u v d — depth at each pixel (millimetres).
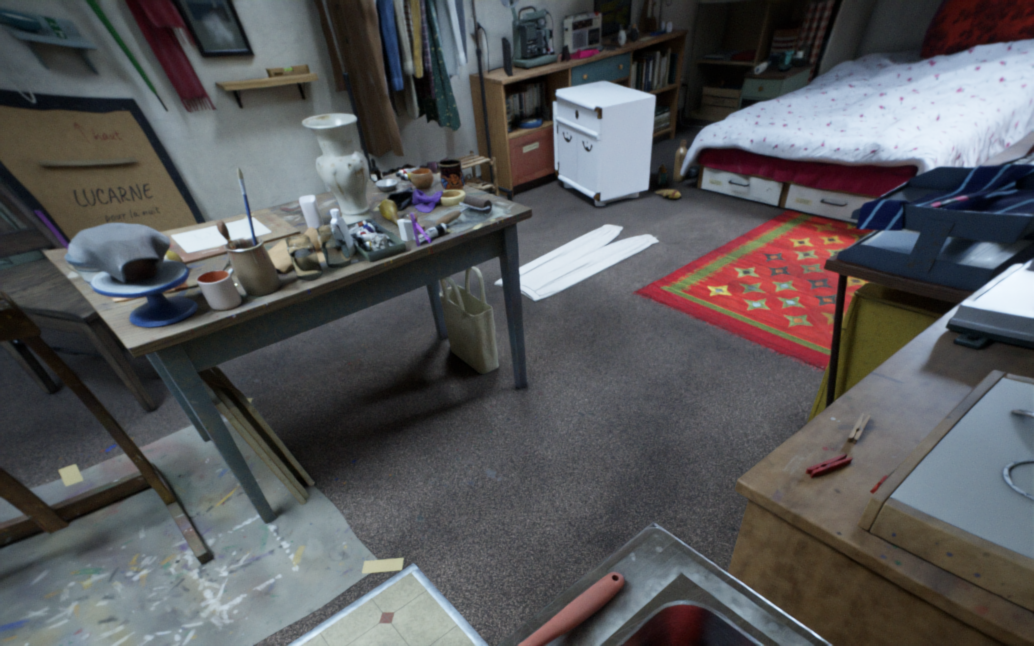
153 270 1472
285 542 1928
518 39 4006
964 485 744
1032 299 1109
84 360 2869
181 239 1922
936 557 718
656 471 2076
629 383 2496
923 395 979
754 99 4642
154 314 1517
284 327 1705
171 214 3292
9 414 2553
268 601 1756
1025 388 878
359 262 1758
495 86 3921
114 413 2535
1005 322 1047
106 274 1497
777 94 4506
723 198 4052
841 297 1678
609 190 3999
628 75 4529
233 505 2071
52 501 2144
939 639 751
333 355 2808
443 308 2623
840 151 3380
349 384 2614
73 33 2939
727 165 3949
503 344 2802
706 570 669
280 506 2055
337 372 2693
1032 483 742
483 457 2190
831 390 1863
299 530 1965
